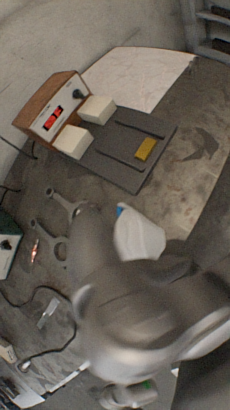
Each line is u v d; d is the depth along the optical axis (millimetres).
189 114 366
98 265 106
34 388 379
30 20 166
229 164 1097
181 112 374
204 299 77
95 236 126
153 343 53
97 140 412
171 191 355
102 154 399
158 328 58
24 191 499
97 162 400
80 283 93
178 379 209
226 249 1024
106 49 523
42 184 474
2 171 537
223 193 1089
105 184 405
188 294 84
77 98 363
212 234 1076
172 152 367
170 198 353
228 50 564
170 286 95
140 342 53
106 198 399
